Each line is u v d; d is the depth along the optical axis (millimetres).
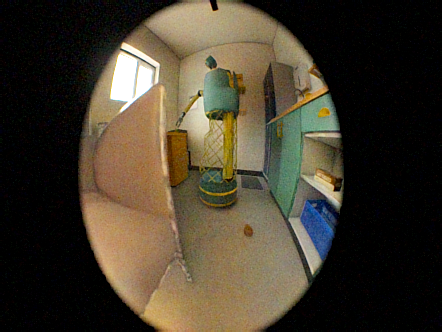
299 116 404
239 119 1746
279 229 590
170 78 1651
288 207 565
